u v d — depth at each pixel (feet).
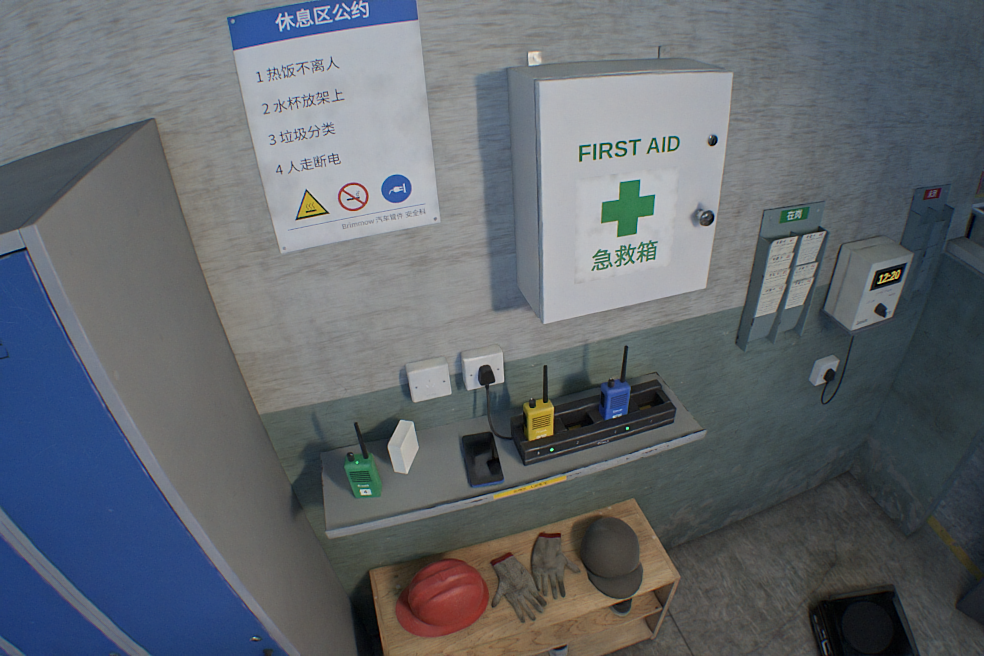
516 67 2.876
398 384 3.904
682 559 6.418
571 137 2.709
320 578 4.220
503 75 2.926
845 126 3.741
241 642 2.739
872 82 3.577
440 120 2.977
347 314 3.486
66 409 1.659
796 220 4.087
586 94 2.601
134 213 2.118
